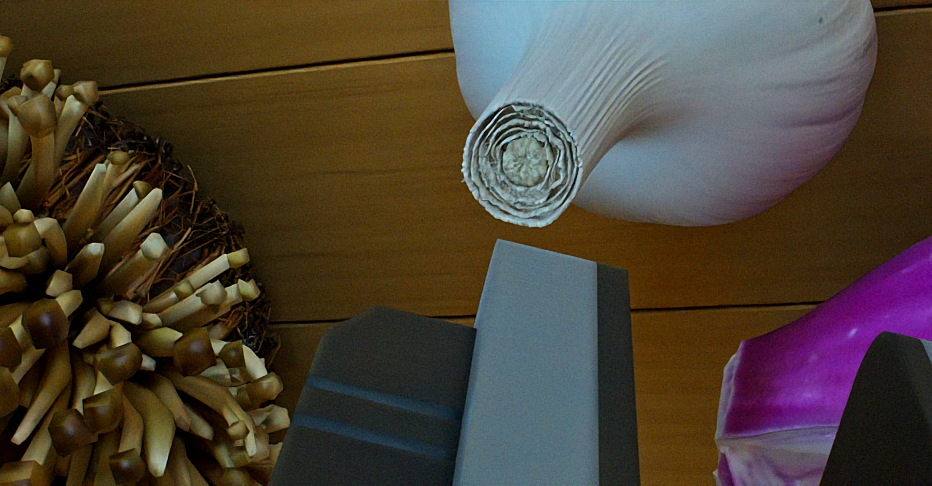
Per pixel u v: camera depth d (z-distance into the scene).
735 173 0.203
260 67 0.267
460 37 0.209
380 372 0.083
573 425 0.073
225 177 0.280
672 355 0.271
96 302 0.240
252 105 0.271
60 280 0.225
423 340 0.088
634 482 0.069
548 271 0.089
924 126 0.239
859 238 0.251
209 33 0.267
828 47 0.197
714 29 0.188
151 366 0.231
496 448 0.069
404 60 0.259
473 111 0.214
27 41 0.278
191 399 0.242
